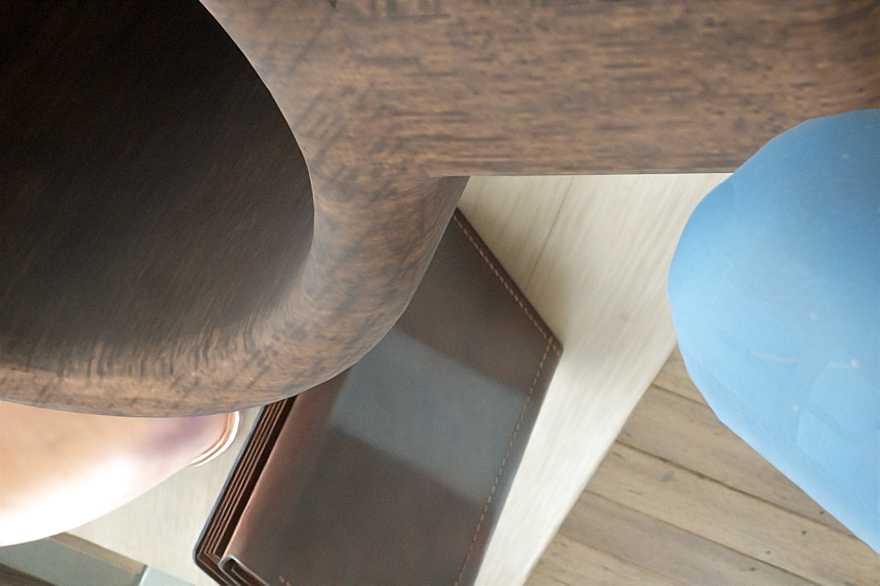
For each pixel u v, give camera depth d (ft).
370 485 1.400
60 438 1.839
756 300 0.285
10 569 6.721
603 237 1.469
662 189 1.382
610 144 0.416
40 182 0.671
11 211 0.662
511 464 1.569
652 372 1.635
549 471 1.888
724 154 0.408
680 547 7.854
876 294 0.273
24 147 0.680
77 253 0.650
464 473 1.508
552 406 1.759
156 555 2.615
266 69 0.431
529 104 0.411
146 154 0.679
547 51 0.394
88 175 0.674
